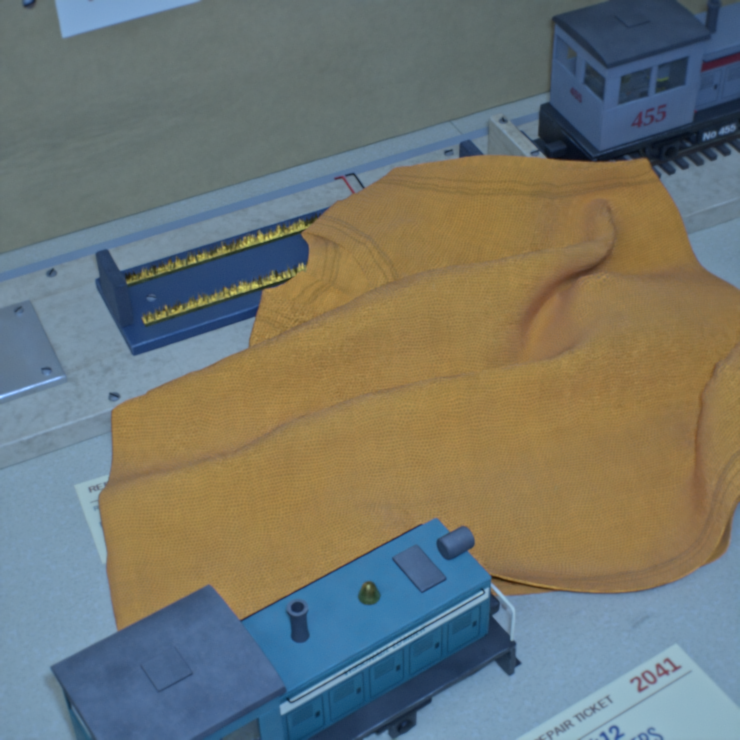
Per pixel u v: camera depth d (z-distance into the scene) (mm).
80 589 751
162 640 604
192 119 950
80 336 865
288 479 786
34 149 912
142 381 836
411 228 900
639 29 895
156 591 741
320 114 993
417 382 807
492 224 898
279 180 1003
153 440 815
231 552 763
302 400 833
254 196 990
